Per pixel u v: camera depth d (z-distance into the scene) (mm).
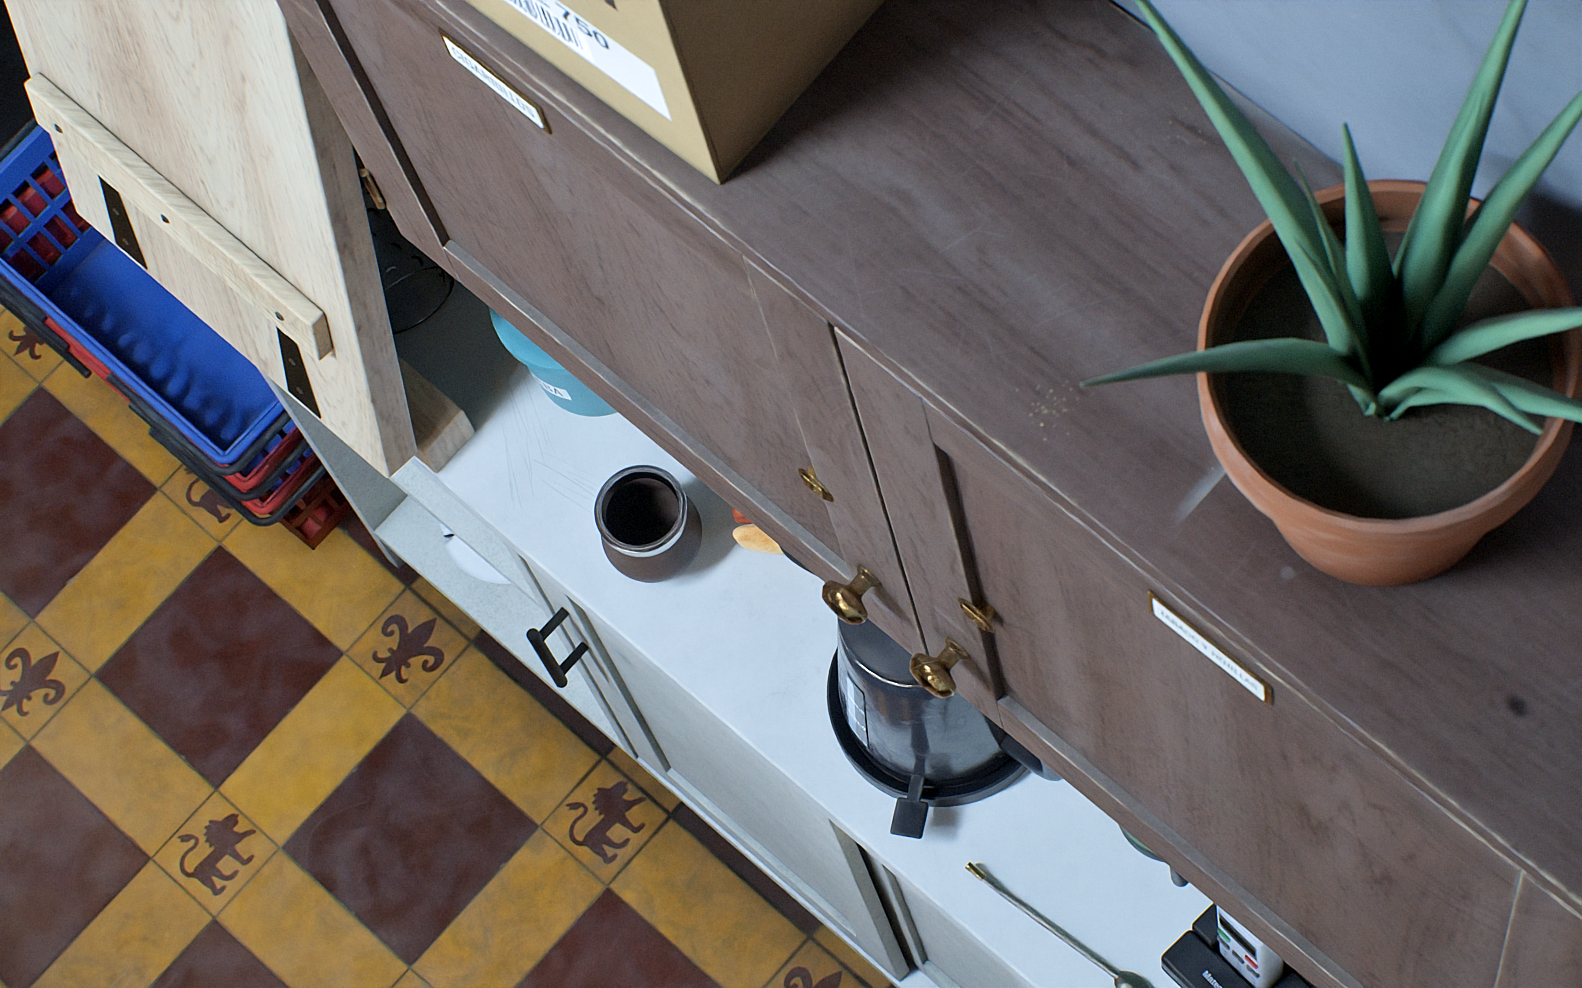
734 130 1785
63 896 3808
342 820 3799
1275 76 1747
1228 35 1750
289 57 2369
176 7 2462
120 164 2754
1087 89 1805
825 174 1807
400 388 2791
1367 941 2043
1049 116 1803
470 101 2036
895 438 1887
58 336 3734
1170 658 1861
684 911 3716
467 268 2397
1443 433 1585
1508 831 1642
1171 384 1742
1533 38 1513
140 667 3892
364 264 2621
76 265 3908
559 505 2917
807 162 1811
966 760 2728
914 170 1801
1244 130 1522
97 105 2750
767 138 1818
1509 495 1542
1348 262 1529
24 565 3953
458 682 3839
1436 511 1574
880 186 1800
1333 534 1559
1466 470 1579
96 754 3862
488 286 2393
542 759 3795
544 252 2214
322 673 3862
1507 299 1606
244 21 2383
